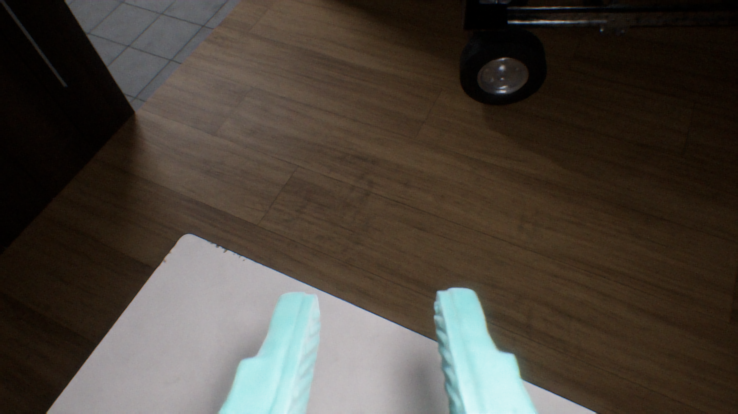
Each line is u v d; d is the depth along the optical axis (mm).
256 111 1791
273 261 1472
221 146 1717
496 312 1344
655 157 1566
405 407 531
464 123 1693
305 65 1897
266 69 1901
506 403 110
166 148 1730
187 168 1677
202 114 1802
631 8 1523
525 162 1592
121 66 1967
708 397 1200
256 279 621
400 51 1900
